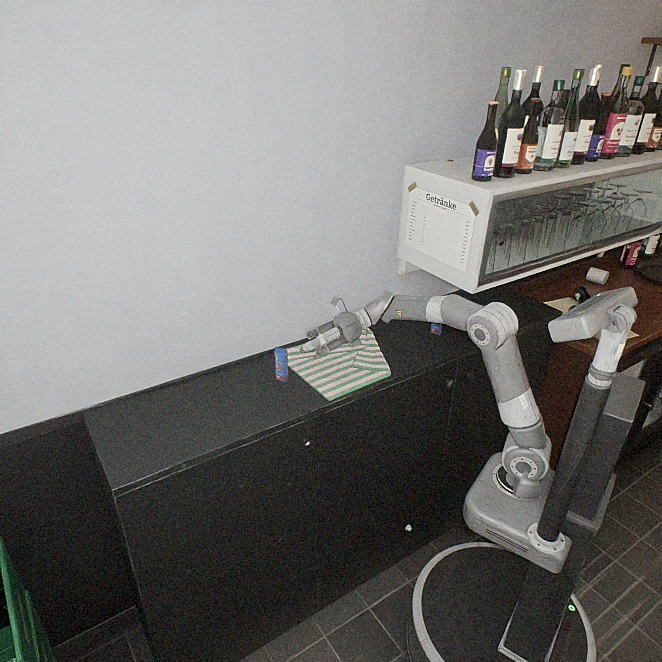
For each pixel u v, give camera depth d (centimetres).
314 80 145.0
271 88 139.2
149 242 138.7
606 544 232.7
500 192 151.9
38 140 115.1
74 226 126.7
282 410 150.8
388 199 178.5
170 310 150.7
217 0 123.0
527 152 163.1
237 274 158.0
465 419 201.9
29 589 165.0
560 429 229.8
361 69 151.6
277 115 143.4
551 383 227.3
